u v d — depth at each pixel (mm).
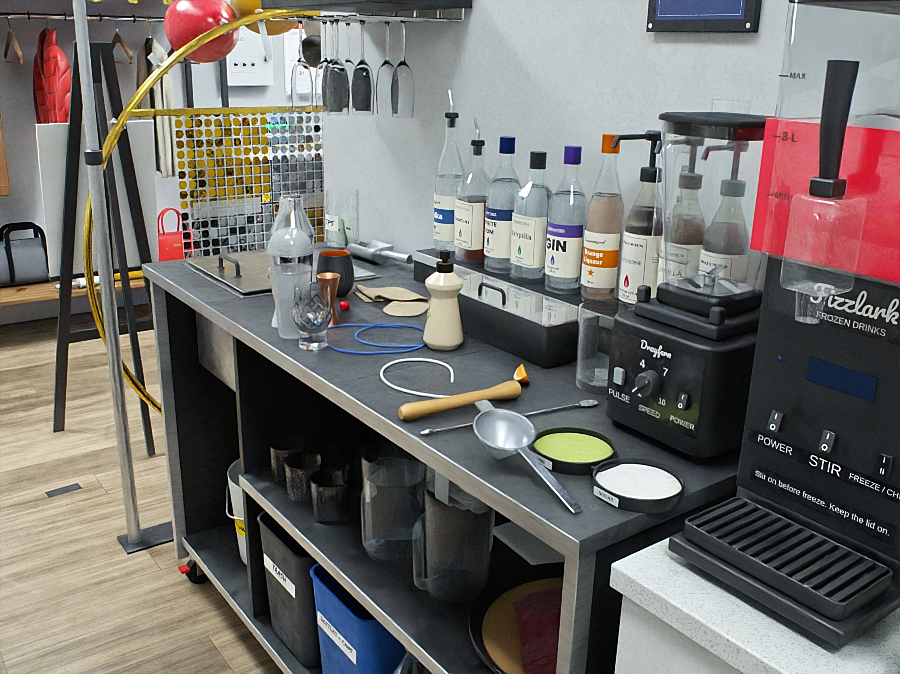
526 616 1362
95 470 3027
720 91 1410
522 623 1356
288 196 1683
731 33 1374
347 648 1621
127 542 2578
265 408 1876
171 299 2138
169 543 2595
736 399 1116
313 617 1799
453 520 1720
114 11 4491
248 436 1869
